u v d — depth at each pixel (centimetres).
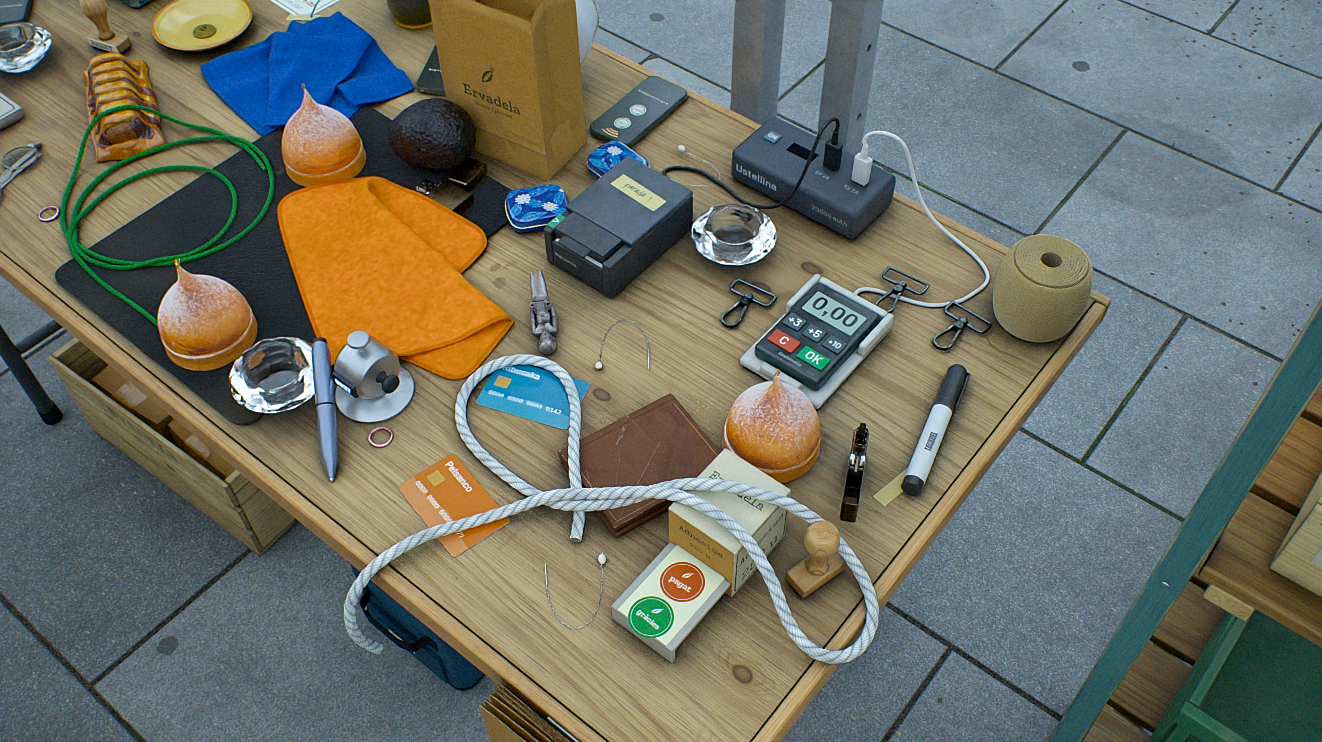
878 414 101.4
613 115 125.5
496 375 104.3
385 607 160.0
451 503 95.9
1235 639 95.5
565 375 103.0
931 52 254.8
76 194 119.6
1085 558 176.4
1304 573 76.4
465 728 160.7
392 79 129.6
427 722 161.2
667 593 88.4
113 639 169.3
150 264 112.3
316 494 96.7
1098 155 233.4
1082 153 233.8
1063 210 223.6
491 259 113.4
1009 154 233.8
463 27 111.2
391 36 136.1
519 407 102.0
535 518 95.1
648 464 96.2
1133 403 194.7
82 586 174.7
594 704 85.2
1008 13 263.5
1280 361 200.3
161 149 123.4
